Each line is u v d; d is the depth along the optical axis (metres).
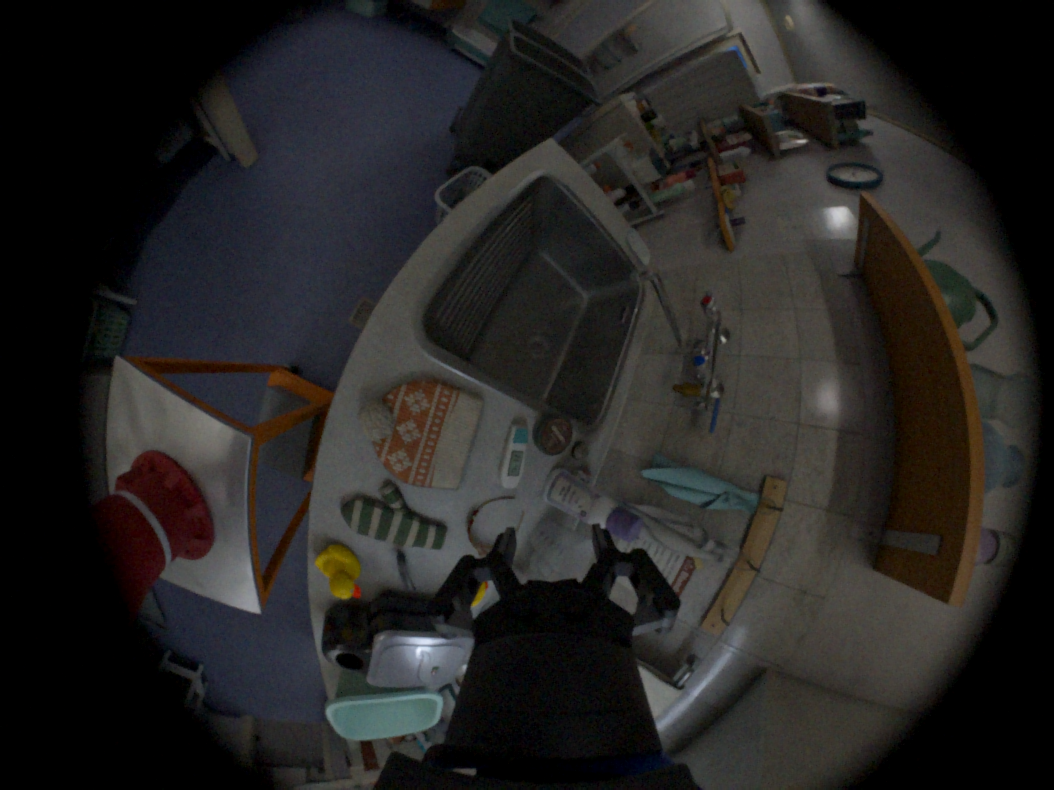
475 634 0.069
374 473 0.263
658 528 0.388
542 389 0.736
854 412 0.192
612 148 0.565
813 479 0.229
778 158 0.357
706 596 0.279
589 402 0.609
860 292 0.189
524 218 0.436
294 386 0.492
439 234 0.270
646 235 0.879
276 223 0.316
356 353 0.231
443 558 0.341
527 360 0.687
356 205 0.583
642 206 1.036
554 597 0.096
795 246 0.336
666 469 0.405
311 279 0.558
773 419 0.326
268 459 0.373
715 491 0.327
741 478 0.338
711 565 0.305
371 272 0.759
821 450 0.232
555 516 0.514
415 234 0.848
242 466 0.118
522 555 0.464
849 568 0.115
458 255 0.297
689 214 0.711
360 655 0.131
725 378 0.434
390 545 0.276
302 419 0.322
